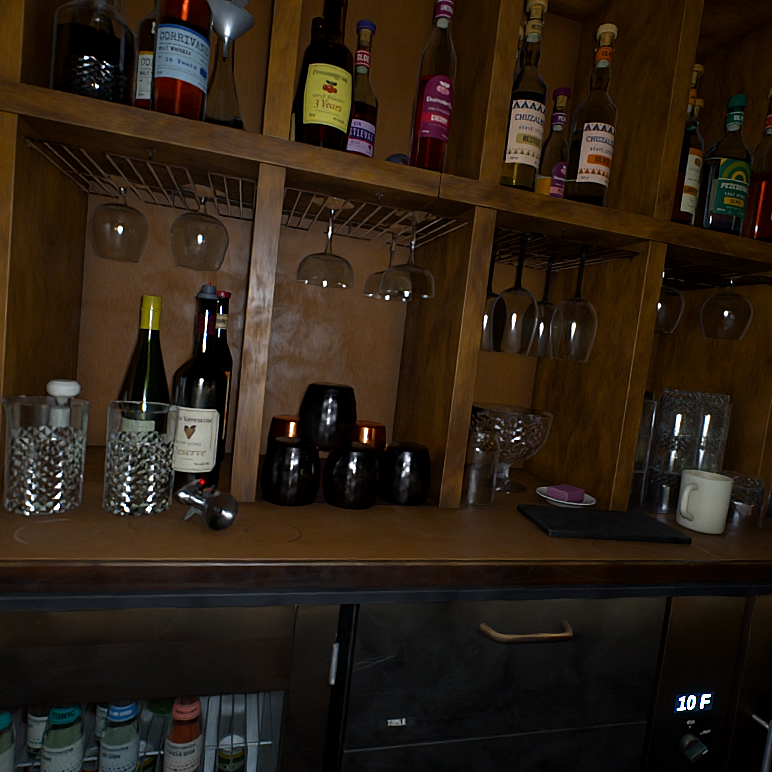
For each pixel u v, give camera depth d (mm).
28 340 794
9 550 578
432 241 1070
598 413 1065
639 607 798
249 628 645
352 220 986
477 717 744
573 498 1013
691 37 944
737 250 1016
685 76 949
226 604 599
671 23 963
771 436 1093
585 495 1058
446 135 886
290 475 824
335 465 854
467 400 907
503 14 849
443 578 684
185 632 625
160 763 1161
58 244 881
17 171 708
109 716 794
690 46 946
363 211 1004
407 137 1163
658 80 983
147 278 1058
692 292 1299
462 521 856
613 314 1047
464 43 990
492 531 825
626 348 1003
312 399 835
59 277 900
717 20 1176
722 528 944
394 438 1207
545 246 1018
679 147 962
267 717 1106
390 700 705
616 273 1049
